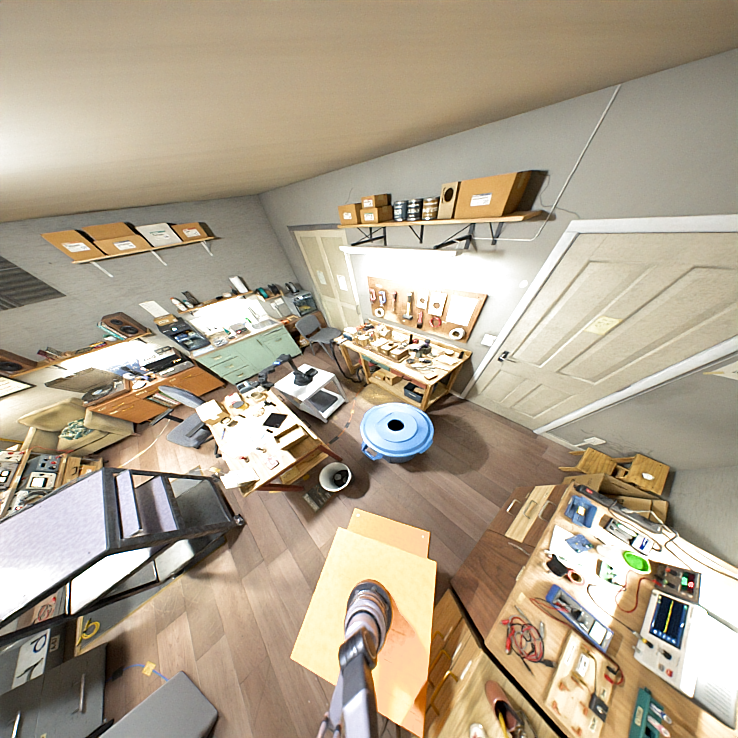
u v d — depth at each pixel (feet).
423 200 3.559
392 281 5.920
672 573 2.497
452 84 1.538
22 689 3.243
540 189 2.874
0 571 2.892
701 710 1.973
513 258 3.662
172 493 4.657
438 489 5.720
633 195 2.432
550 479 5.588
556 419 5.698
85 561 2.868
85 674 3.748
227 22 0.789
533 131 2.569
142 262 6.643
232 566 4.968
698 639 2.017
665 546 2.771
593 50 1.369
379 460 6.545
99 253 5.624
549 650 2.316
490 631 2.497
